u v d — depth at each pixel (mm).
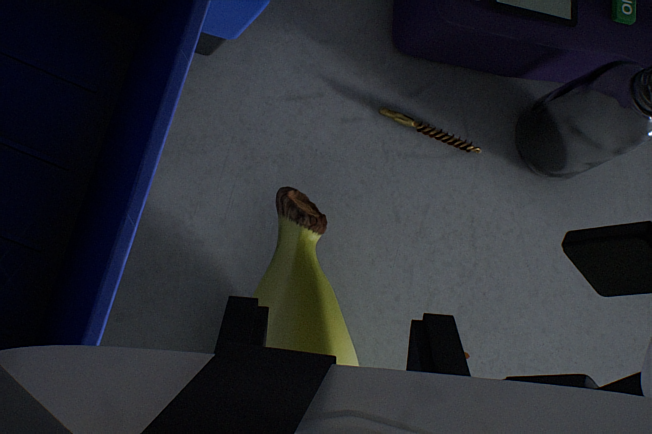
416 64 694
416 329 251
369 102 679
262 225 643
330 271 650
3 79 392
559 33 672
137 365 178
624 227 545
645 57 688
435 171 683
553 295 691
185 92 645
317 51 675
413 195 675
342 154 667
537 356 679
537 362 678
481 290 677
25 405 56
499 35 661
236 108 652
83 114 399
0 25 396
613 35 684
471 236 682
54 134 394
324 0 683
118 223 339
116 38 408
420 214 674
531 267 690
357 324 649
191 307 621
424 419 166
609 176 720
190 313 620
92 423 158
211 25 615
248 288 633
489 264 682
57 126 395
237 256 635
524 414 172
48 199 389
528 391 180
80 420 159
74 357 179
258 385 166
